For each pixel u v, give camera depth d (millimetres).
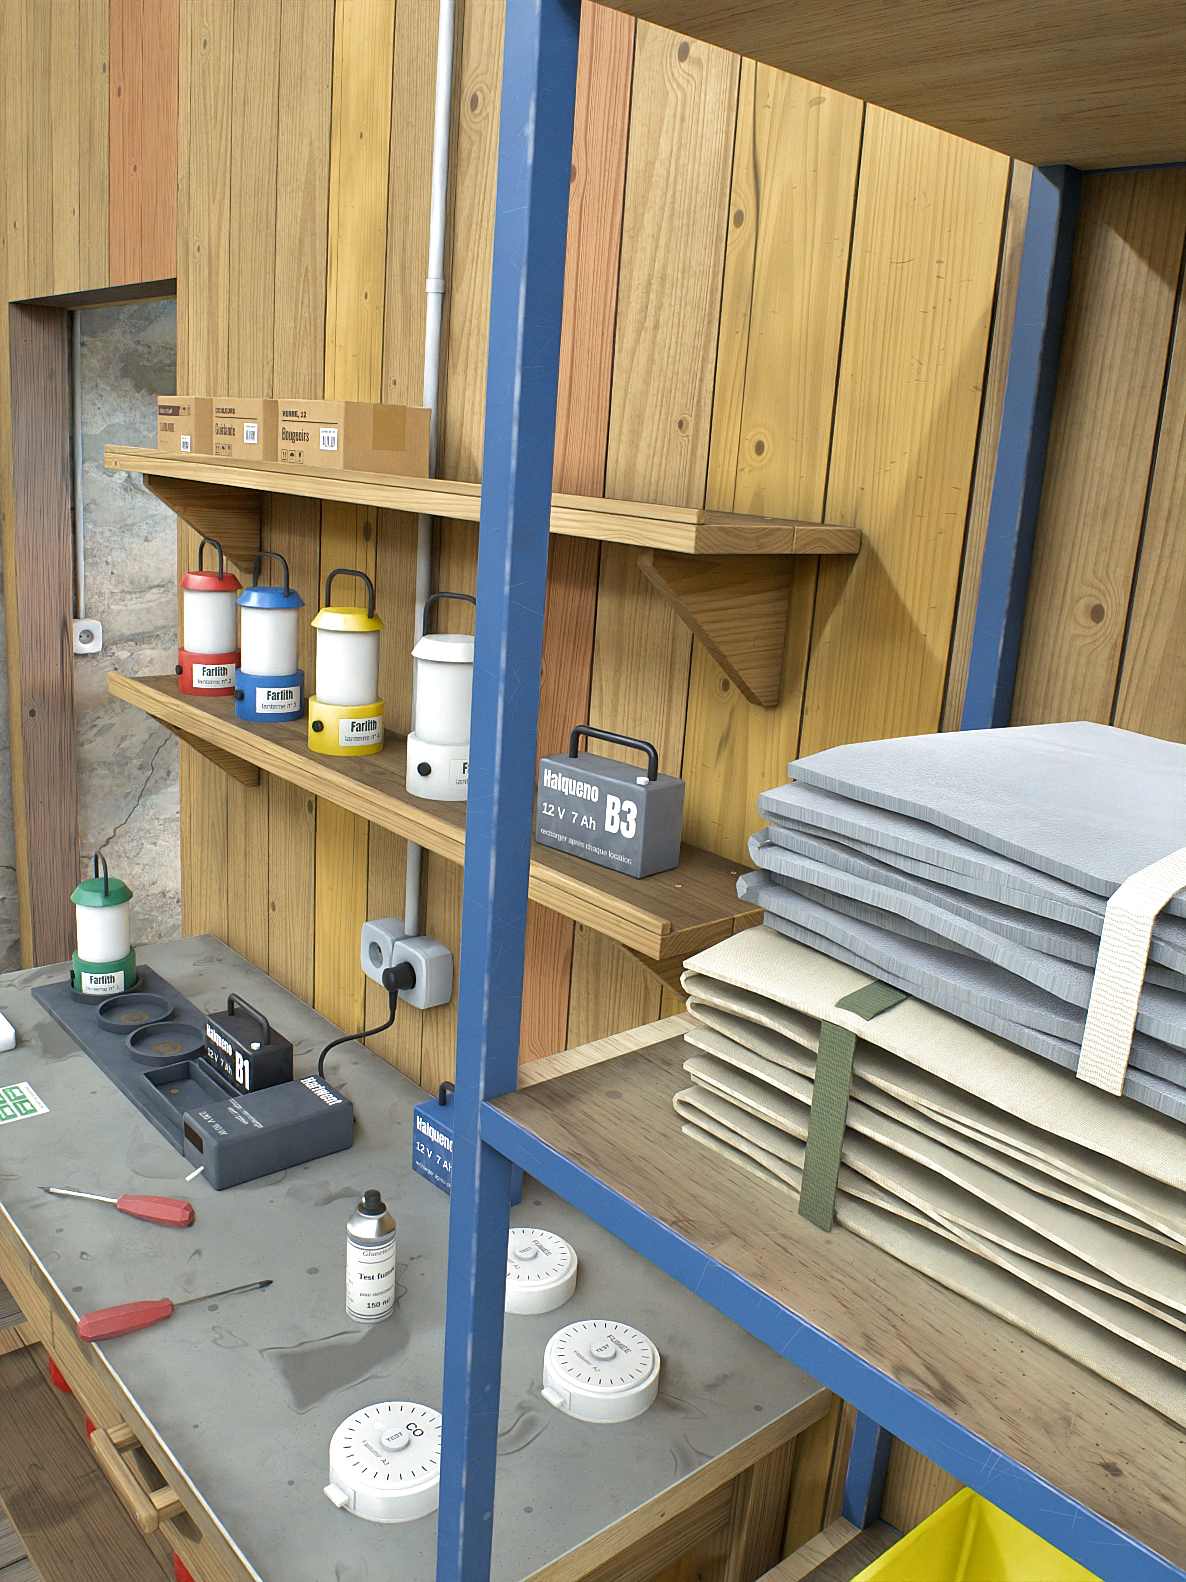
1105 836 619
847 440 1203
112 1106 1792
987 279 1073
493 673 738
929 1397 567
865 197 1154
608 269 1418
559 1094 817
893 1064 671
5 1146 1671
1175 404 967
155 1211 1526
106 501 3279
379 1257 1373
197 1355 1320
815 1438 1382
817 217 1197
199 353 2199
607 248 1416
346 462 1556
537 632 742
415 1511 1133
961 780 691
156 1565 1833
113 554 3324
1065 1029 602
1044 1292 624
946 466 1126
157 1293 1411
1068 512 1045
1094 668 1044
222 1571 1217
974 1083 608
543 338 696
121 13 2304
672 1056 878
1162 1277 557
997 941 623
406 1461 1154
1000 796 667
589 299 1447
